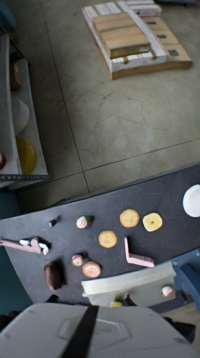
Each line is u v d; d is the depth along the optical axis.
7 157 0.814
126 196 0.486
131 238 0.485
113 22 0.890
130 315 0.068
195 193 0.428
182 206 0.467
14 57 1.370
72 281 0.508
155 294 0.466
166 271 0.454
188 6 1.098
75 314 0.067
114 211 0.490
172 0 1.022
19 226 0.525
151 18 1.087
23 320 0.050
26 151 1.063
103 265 0.496
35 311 0.065
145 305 0.470
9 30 1.354
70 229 0.505
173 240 0.471
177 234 0.470
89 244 0.499
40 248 0.495
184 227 0.467
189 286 0.362
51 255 0.514
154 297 0.466
